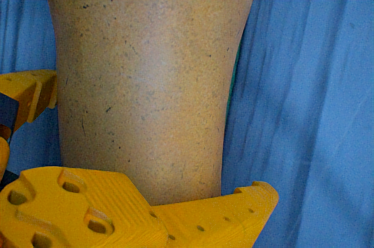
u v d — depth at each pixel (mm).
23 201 87
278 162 172
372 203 167
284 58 166
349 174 167
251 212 133
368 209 168
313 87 166
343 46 162
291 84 167
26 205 82
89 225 88
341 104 165
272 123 170
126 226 89
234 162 175
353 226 169
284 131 170
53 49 184
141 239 90
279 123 170
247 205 134
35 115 154
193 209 122
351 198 168
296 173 171
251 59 169
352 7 159
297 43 165
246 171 175
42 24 183
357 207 168
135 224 91
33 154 192
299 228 174
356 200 168
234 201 133
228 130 174
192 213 121
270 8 165
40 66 186
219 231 119
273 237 176
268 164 173
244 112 172
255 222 129
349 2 159
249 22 167
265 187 148
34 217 81
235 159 175
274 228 176
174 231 112
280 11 164
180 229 113
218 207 127
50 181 89
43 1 182
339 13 161
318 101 166
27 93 145
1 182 96
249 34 168
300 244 174
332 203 170
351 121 165
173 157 132
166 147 130
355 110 164
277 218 175
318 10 162
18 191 87
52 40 183
